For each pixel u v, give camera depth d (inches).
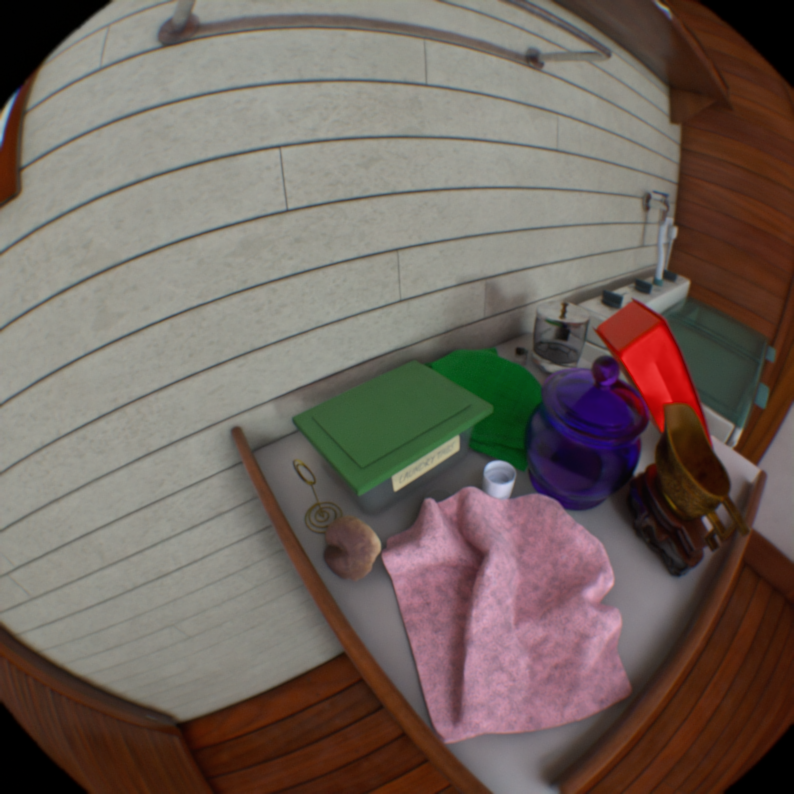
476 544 11.69
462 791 5.08
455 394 15.43
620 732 5.88
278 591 24.36
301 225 13.40
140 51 5.42
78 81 4.49
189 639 21.20
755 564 36.18
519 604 10.65
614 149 21.70
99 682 17.00
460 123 14.47
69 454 11.30
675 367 11.78
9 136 3.23
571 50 14.42
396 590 11.42
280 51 8.58
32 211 6.37
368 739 28.78
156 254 10.55
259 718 29.81
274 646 28.33
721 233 29.57
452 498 13.65
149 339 11.90
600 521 13.09
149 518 15.27
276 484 15.54
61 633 13.39
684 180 30.35
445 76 12.54
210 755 24.30
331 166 12.68
